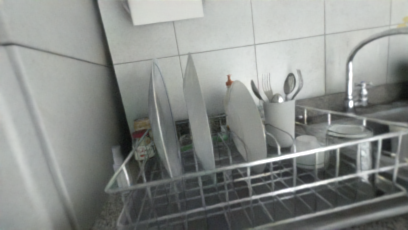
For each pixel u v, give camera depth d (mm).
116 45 641
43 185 327
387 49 774
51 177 350
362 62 771
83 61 545
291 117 441
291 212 252
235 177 392
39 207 316
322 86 769
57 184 374
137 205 339
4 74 291
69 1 524
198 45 675
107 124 630
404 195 273
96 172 508
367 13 733
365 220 234
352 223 232
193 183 371
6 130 285
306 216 240
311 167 346
